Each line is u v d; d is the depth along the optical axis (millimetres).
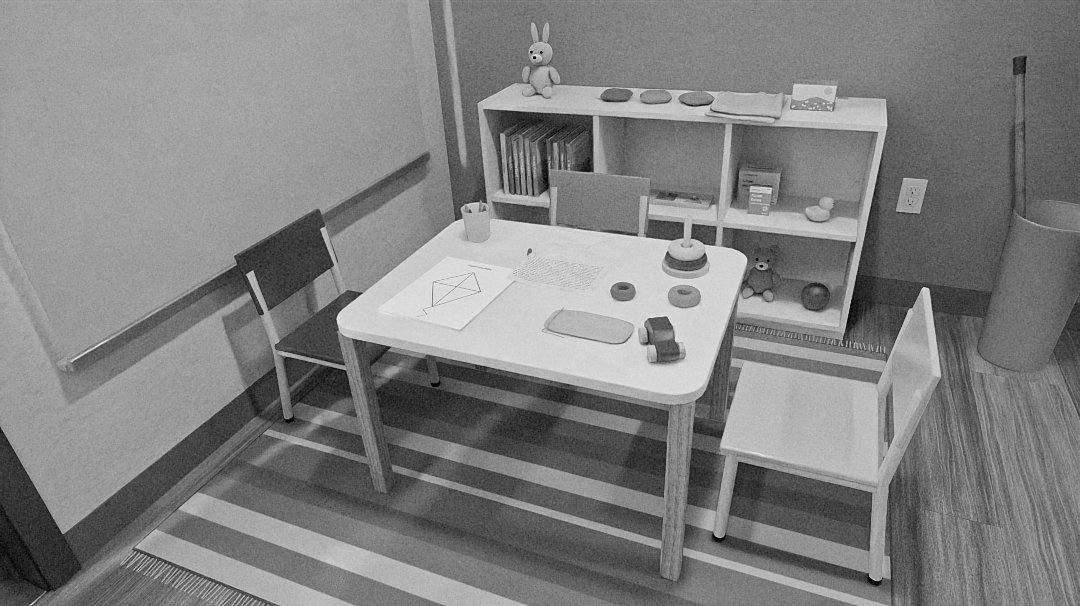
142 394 1647
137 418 1645
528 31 2403
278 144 1874
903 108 2064
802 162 2237
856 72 2067
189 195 1636
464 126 2688
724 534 1516
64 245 1382
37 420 1425
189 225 1649
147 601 1470
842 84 2097
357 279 2360
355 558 1534
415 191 2609
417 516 1632
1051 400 1889
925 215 2185
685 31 2200
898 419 1261
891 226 2242
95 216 1432
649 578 1449
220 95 1673
